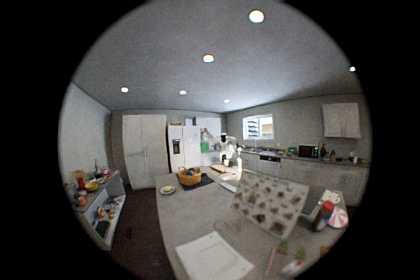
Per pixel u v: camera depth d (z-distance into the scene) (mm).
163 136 2261
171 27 350
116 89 946
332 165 844
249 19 295
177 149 2506
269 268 103
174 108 2831
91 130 852
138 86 1151
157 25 281
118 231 528
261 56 752
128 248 362
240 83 1500
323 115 1145
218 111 3645
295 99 1780
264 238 270
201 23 366
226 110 3511
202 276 108
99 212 498
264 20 267
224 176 1122
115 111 1761
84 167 573
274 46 540
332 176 816
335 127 880
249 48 660
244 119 3472
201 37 533
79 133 499
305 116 1638
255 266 133
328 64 359
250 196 477
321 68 503
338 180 683
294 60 632
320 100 1210
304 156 1475
